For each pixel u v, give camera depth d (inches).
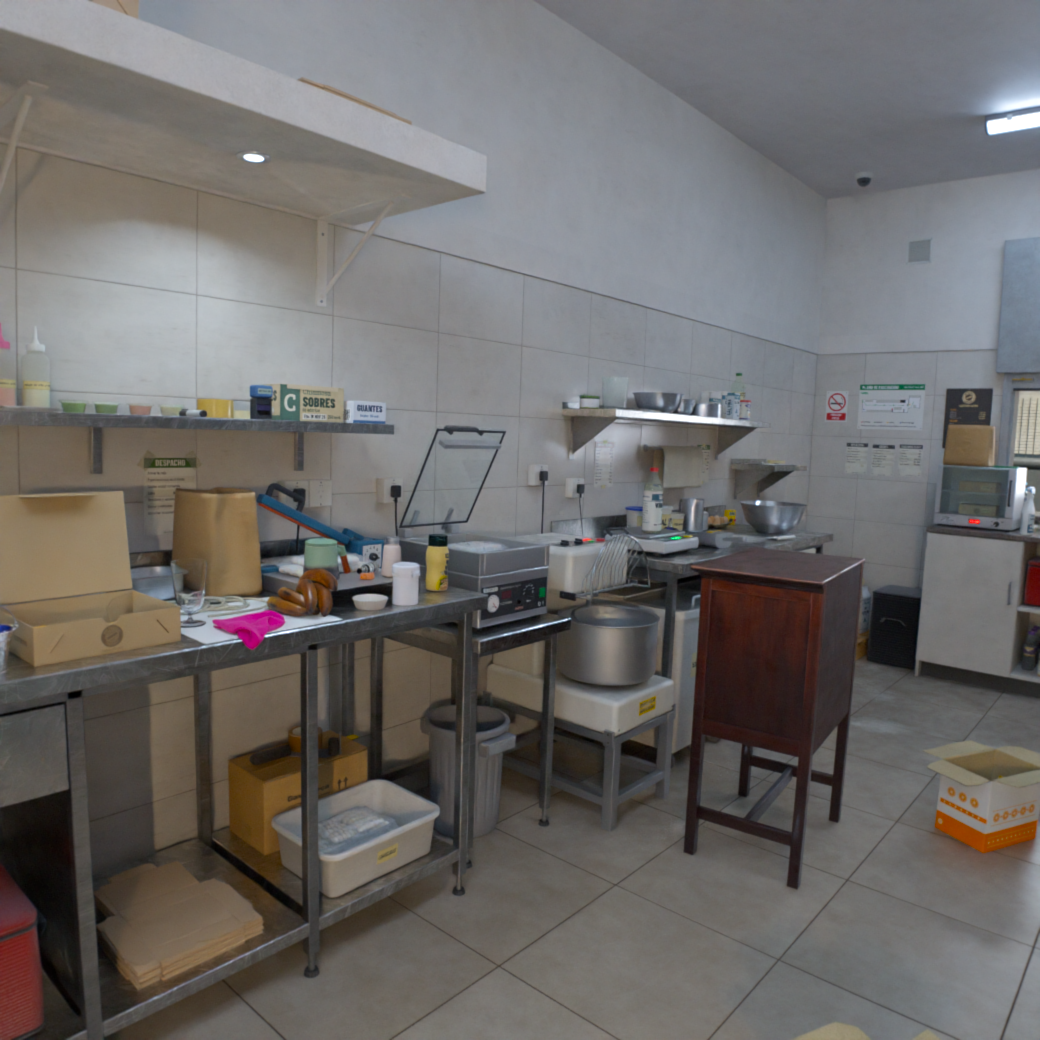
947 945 81.59
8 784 52.99
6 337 70.69
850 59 131.38
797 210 195.95
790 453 206.65
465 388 115.58
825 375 213.42
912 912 87.73
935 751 109.95
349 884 78.88
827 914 87.30
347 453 100.95
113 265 77.20
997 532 170.15
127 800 83.25
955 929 84.44
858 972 77.25
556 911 86.94
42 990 58.04
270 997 71.36
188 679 87.43
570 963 78.07
